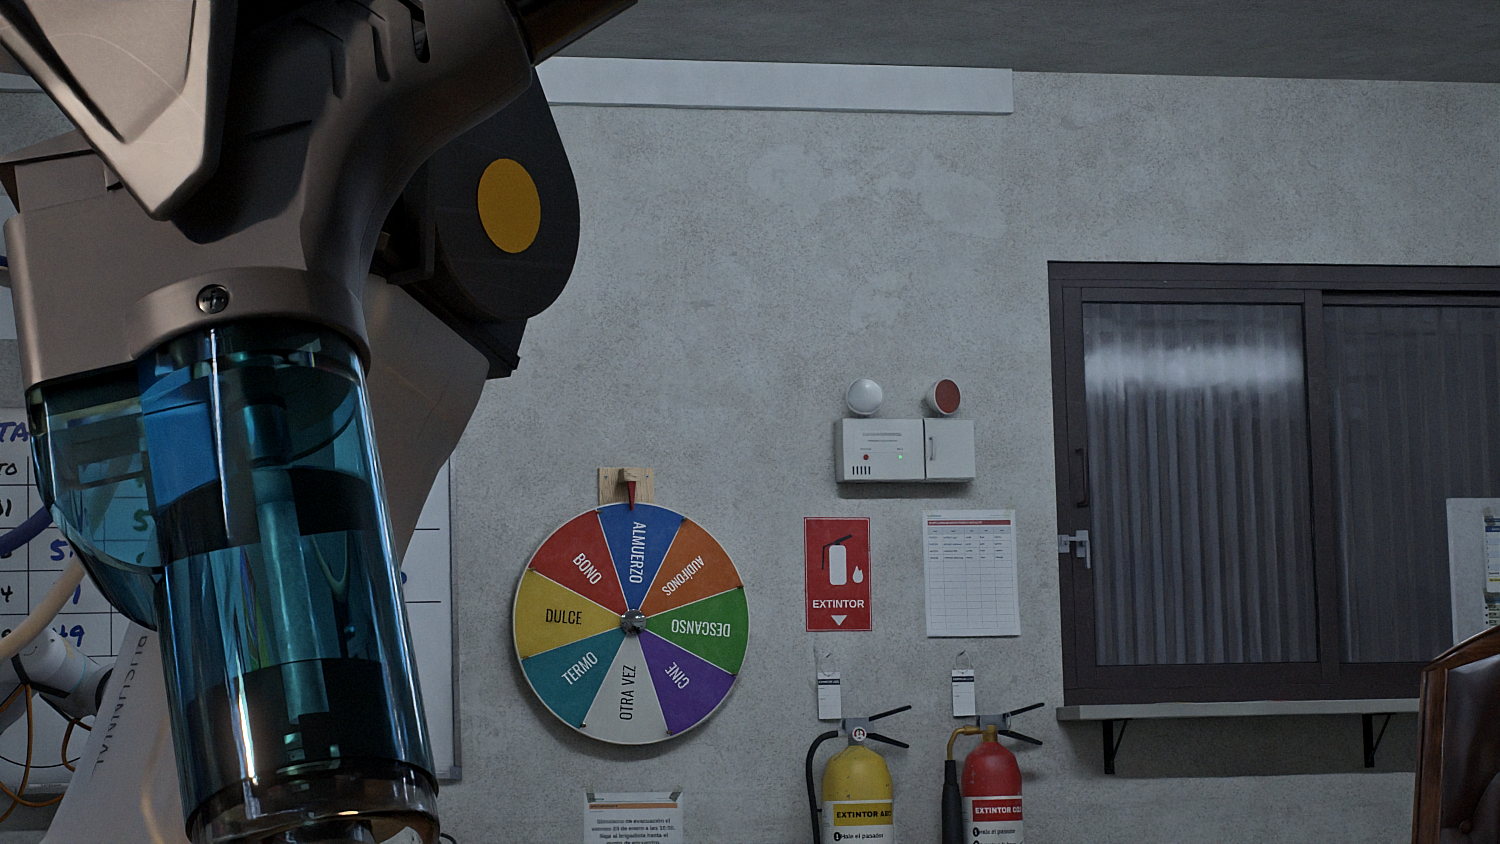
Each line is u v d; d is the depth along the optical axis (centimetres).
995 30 699.4
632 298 714.3
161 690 83.9
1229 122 752.6
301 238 48.1
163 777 82.5
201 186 47.8
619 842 700.9
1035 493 731.8
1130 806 729.4
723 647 706.3
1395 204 760.4
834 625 717.3
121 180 48.0
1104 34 706.3
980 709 723.5
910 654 720.9
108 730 84.3
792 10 675.8
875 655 719.0
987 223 735.9
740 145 723.9
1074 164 742.4
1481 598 602.0
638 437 711.4
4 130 685.8
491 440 703.5
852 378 724.4
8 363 680.9
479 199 89.3
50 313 47.8
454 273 88.4
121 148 48.1
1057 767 726.3
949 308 731.6
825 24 689.3
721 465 715.2
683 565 706.1
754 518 715.7
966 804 708.5
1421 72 755.2
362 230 49.4
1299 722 741.1
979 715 714.6
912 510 724.5
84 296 47.9
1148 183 746.2
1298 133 756.4
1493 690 421.3
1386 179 760.5
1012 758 709.7
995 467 730.2
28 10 49.6
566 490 706.3
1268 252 751.5
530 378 707.0
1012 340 734.3
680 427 713.9
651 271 716.0
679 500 712.1
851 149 730.0
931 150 734.5
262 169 48.6
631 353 713.0
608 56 714.1
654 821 703.3
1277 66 744.0
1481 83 768.9
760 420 718.4
